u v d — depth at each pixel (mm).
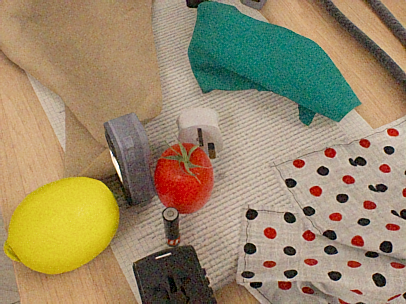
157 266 376
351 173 488
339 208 462
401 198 469
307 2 654
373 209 456
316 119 533
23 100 547
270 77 536
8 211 464
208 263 434
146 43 590
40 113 536
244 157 503
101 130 507
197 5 640
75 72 551
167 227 413
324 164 494
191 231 453
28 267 431
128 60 577
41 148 508
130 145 394
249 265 427
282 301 410
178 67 579
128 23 615
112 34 606
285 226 455
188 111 474
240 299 416
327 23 629
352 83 566
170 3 649
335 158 498
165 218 405
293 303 409
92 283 423
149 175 435
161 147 509
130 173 420
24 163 497
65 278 426
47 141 513
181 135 473
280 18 634
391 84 566
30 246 381
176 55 591
